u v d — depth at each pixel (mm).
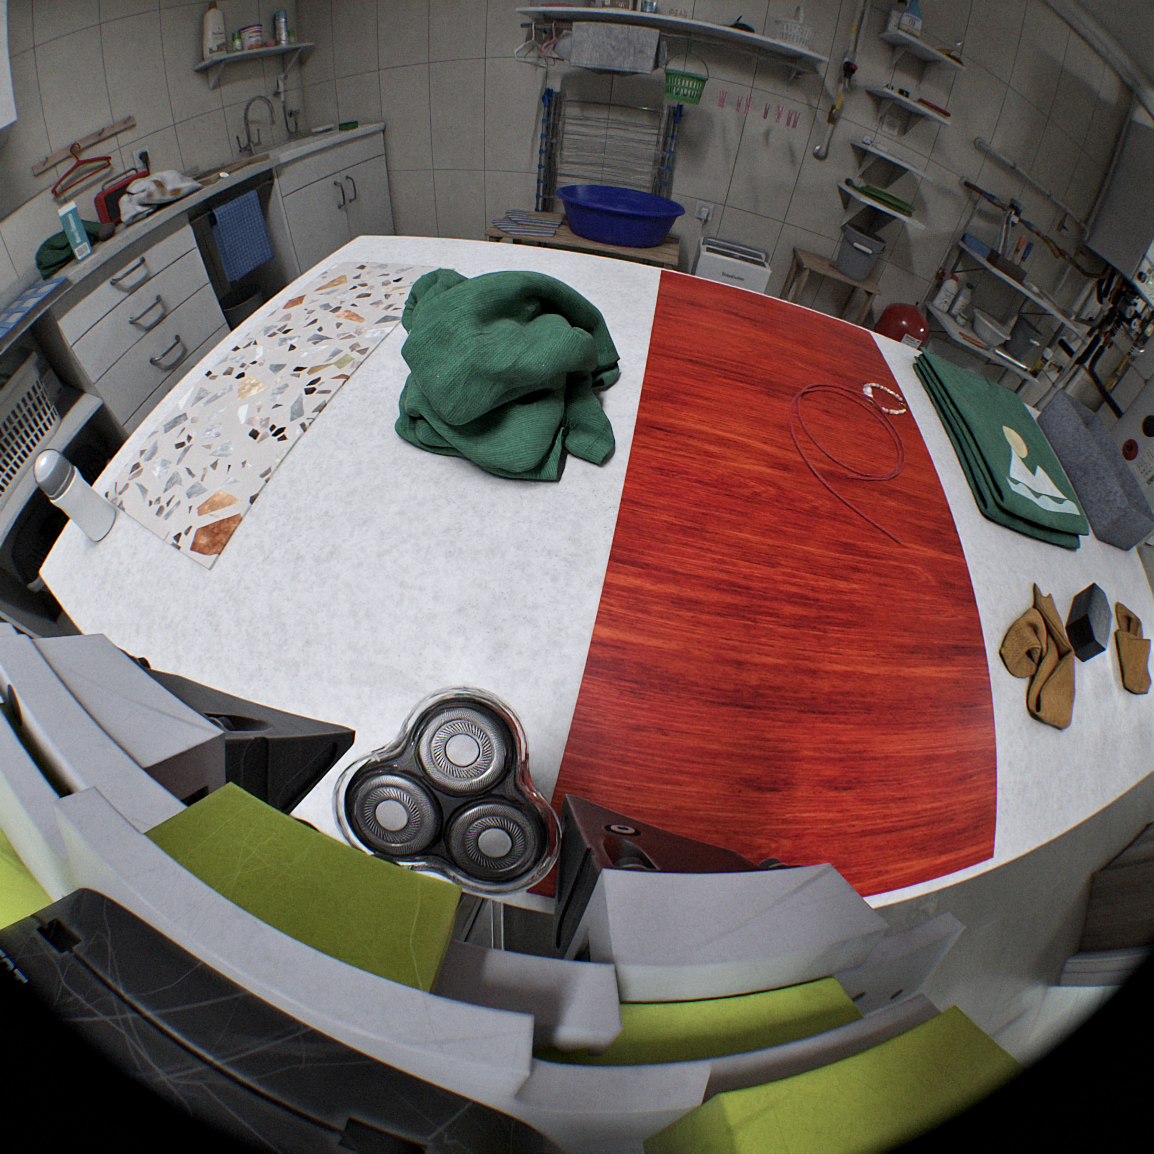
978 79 754
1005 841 127
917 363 532
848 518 334
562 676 243
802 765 203
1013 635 240
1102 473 337
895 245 1553
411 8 1146
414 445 353
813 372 477
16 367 553
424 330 281
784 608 277
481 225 2066
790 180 1521
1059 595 277
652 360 454
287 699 208
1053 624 226
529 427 318
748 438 388
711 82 1284
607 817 80
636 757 210
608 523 319
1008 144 894
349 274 559
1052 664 205
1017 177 980
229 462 318
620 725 223
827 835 170
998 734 193
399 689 226
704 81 1109
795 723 222
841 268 1594
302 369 407
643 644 258
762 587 288
